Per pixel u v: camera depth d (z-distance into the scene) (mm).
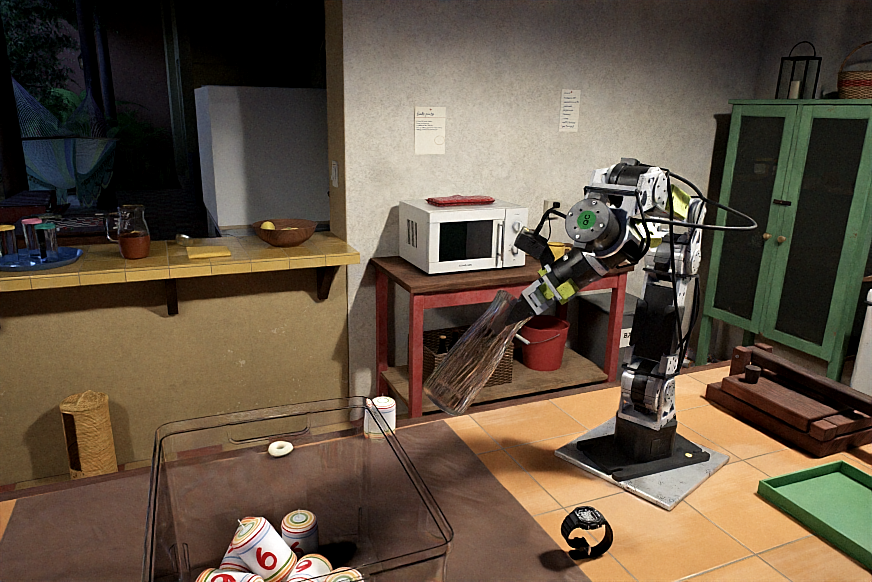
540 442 1231
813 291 2926
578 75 3102
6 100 5422
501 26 2878
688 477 1104
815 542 959
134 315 2585
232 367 2805
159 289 2596
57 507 1004
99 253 2551
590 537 960
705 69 3397
